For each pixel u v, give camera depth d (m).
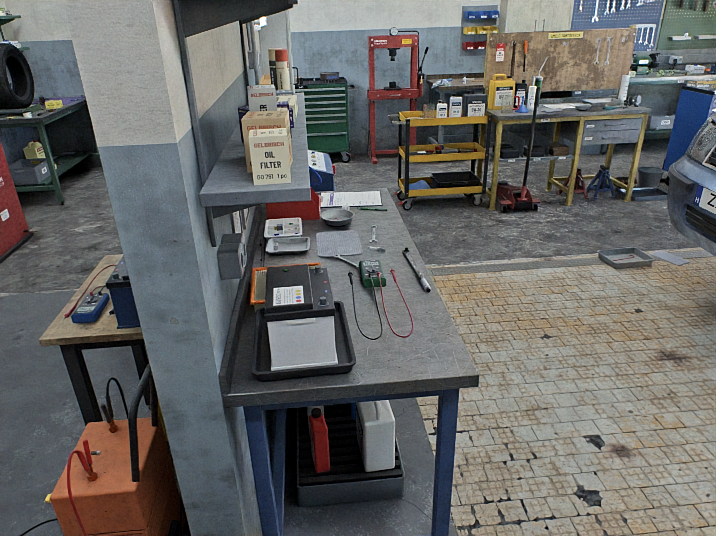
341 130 6.423
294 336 1.347
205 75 1.383
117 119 1.004
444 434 1.470
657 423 2.408
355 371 1.378
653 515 1.979
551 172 5.337
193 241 1.124
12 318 3.420
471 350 2.958
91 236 4.661
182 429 1.340
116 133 1.015
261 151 1.147
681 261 3.876
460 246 4.240
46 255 4.315
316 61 6.494
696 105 4.917
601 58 4.877
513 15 6.241
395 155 6.919
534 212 4.884
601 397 2.576
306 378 1.358
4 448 2.383
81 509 1.466
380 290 1.770
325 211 2.359
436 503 1.591
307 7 6.227
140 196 1.072
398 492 2.063
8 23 5.970
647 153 6.649
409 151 5.139
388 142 7.010
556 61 4.852
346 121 6.382
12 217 4.438
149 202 1.079
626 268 3.810
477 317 3.269
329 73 6.429
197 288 1.173
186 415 1.322
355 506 2.051
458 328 3.164
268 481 1.485
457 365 1.389
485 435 2.371
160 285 1.161
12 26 6.033
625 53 4.878
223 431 1.355
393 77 6.659
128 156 1.035
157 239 1.115
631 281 3.632
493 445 2.316
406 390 1.352
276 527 1.569
